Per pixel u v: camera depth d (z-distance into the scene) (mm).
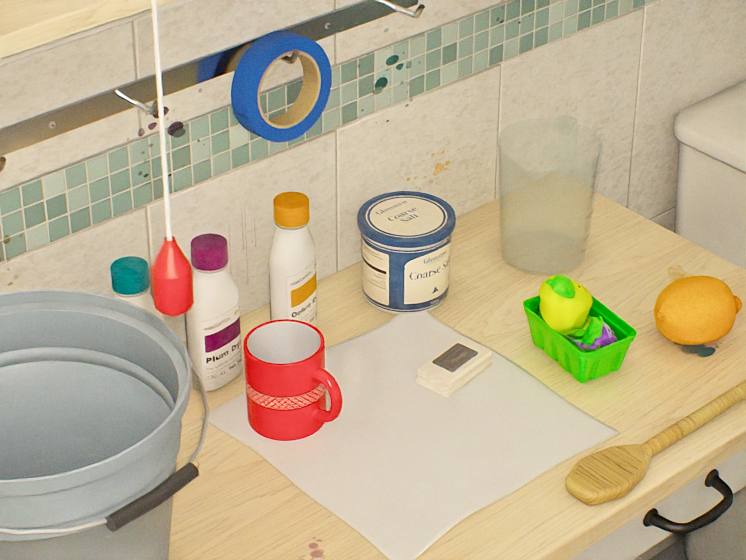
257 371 1768
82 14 1482
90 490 1414
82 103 1727
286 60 1826
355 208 2060
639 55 2303
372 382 1892
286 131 1863
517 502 1730
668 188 2473
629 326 1896
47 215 1763
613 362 1899
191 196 1881
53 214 1766
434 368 1879
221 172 1895
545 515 1714
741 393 1856
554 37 2172
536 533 1693
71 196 1772
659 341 1960
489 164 2190
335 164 2008
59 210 1770
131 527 1473
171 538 1683
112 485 1426
